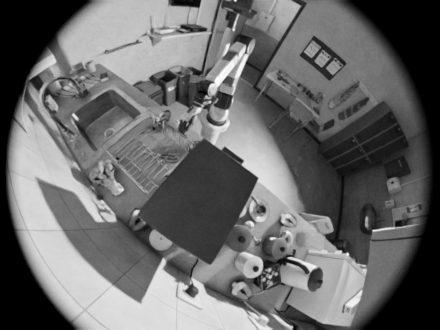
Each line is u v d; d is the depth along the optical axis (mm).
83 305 69
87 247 171
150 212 234
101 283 128
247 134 2099
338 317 272
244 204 298
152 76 1489
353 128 1789
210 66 2223
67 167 336
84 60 615
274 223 663
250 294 429
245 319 300
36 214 98
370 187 1711
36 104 282
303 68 1838
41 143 223
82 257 139
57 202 174
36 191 124
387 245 83
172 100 1856
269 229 641
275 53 1911
